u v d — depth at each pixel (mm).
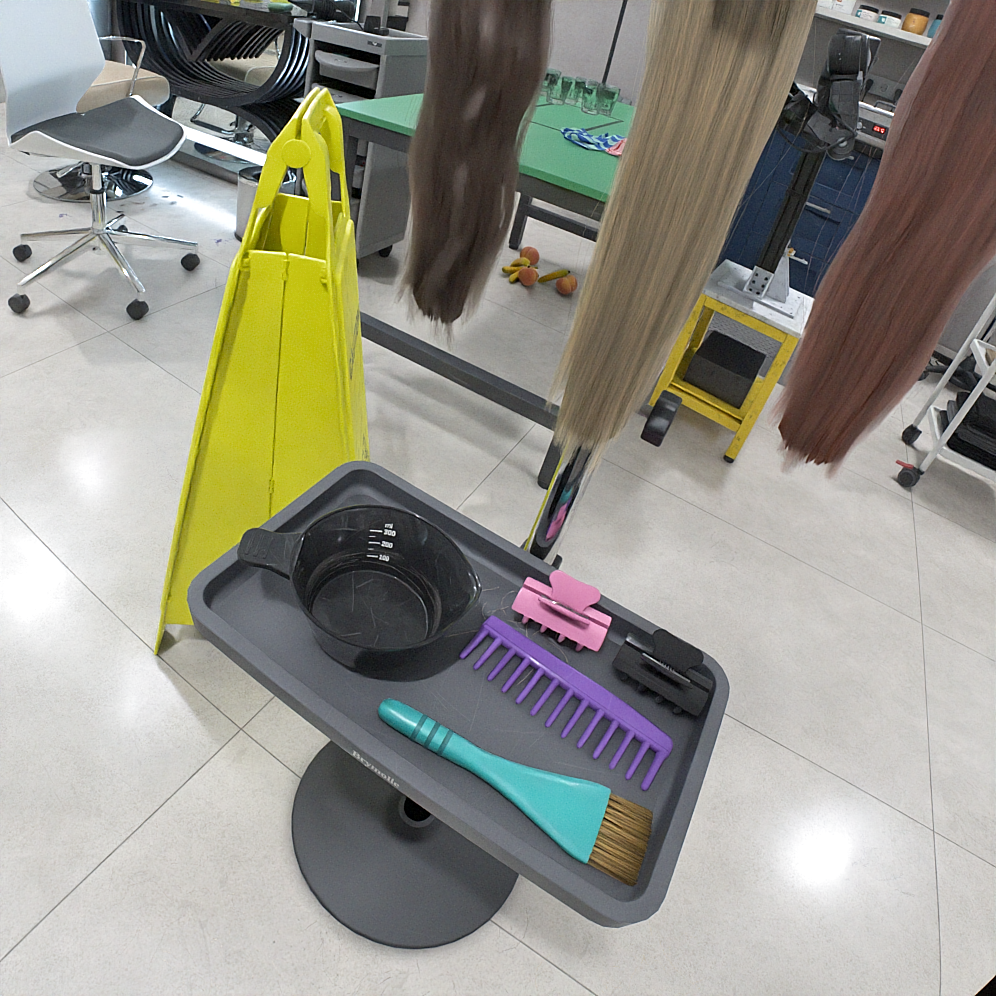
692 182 350
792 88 1721
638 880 344
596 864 352
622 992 769
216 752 997
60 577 1219
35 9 1776
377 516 510
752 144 320
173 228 2664
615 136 1676
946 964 818
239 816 916
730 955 817
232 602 482
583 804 378
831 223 2628
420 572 510
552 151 1519
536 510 1615
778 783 1062
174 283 2277
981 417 1781
